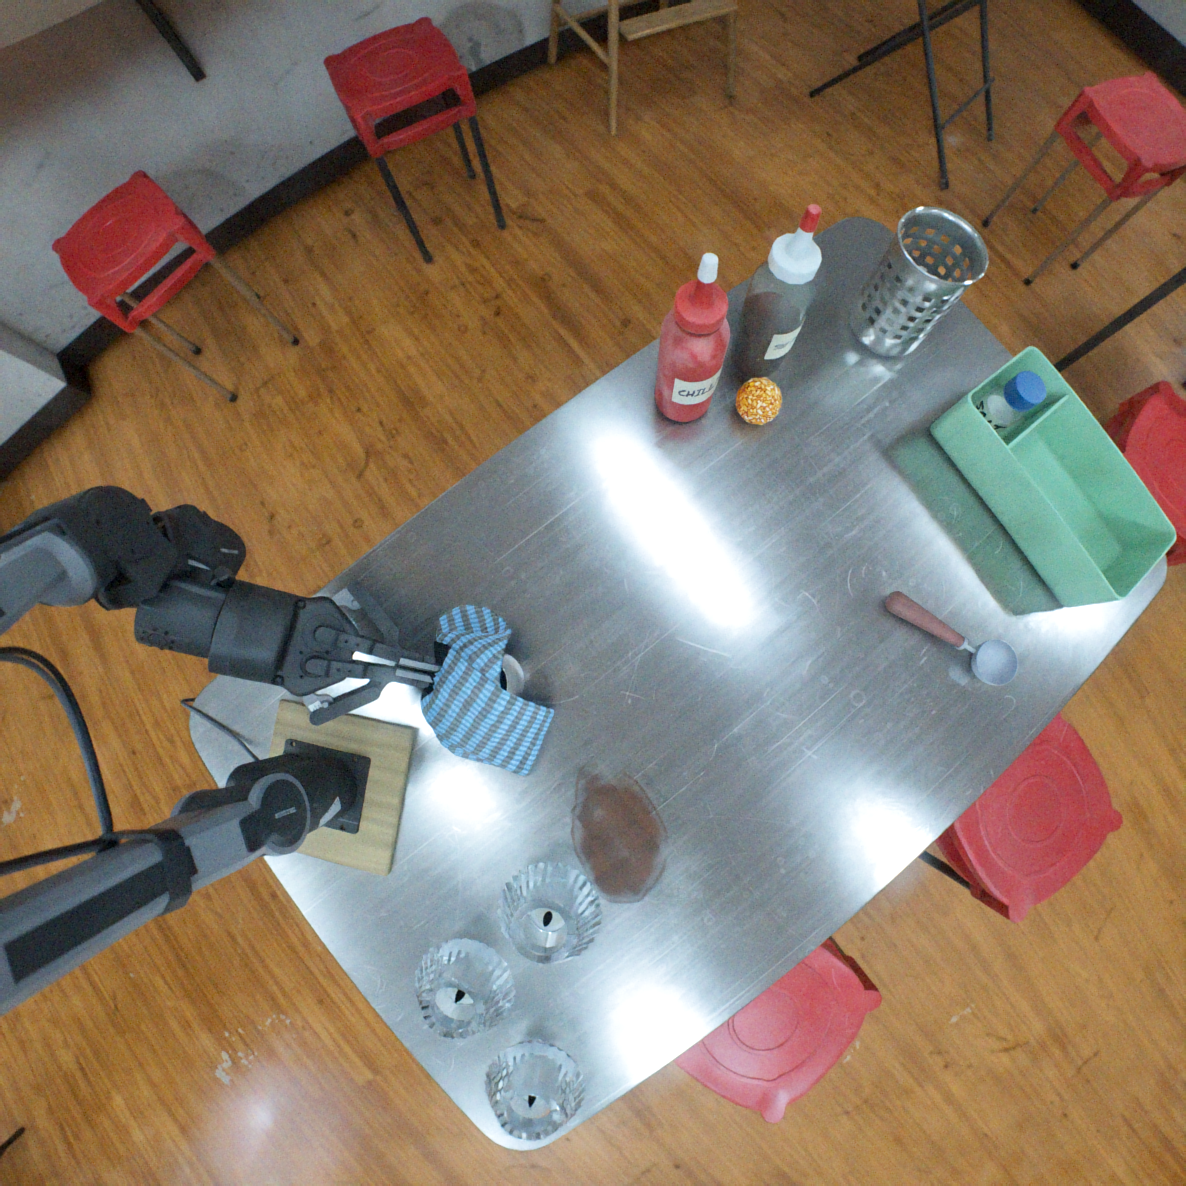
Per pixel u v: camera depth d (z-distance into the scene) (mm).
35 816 1148
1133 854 1171
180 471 1287
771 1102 676
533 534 508
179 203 1185
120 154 999
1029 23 1597
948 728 486
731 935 458
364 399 1318
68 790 1162
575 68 1498
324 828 457
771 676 491
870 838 471
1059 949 1137
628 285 1371
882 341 513
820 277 553
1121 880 1161
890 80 1516
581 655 492
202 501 1276
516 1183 1047
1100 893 1157
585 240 1391
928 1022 1114
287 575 1251
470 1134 1065
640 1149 1066
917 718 487
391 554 503
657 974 452
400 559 503
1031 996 1120
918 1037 1108
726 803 475
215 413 1311
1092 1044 1097
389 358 1335
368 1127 1061
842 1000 700
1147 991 1116
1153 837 1176
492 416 1313
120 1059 1062
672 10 1157
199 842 272
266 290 1367
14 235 977
